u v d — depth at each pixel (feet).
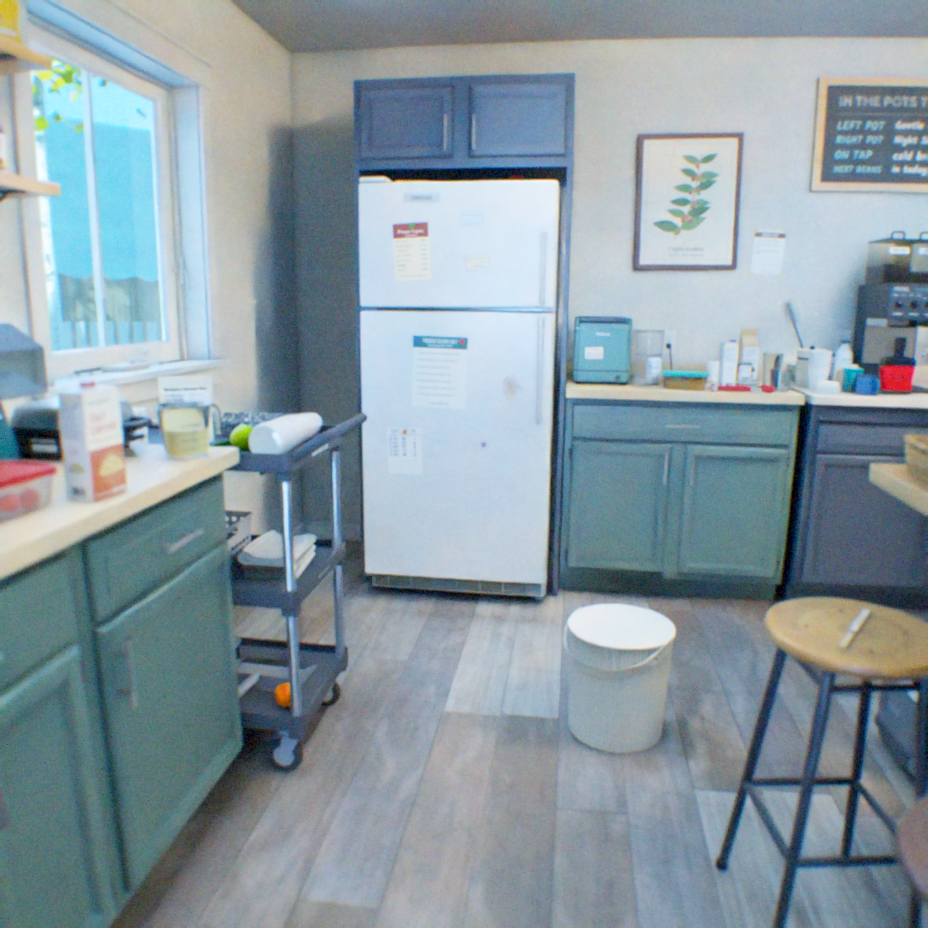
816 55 10.429
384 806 6.095
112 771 4.380
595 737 6.909
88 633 4.167
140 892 5.098
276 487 11.780
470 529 9.915
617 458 10.129
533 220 8.993
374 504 10.042
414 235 9.235
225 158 9.545
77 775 4.006
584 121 11.087
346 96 11.513
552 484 12.305
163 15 7.889
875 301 10.071
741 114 10.745
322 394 12.567
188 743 5.293
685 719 7.427
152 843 4.802
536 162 9.460
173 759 5.083
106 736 4.332
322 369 12.477
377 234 9.300
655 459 10.056
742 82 10.653
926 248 9.706
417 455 9.812
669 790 6.315
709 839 5.708
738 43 10.552
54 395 6.309
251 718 6.344
